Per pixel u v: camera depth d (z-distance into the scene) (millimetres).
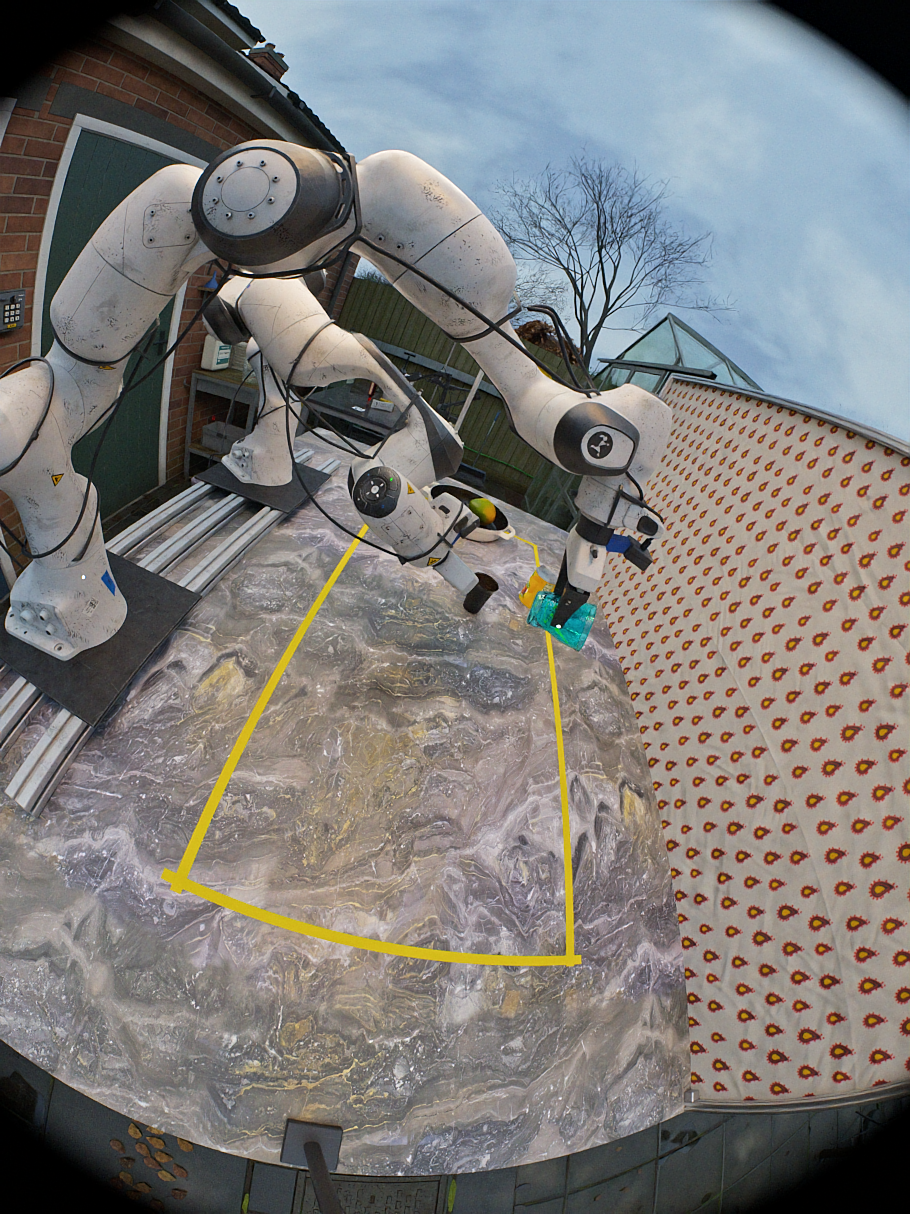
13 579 1061
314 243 206
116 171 496
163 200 136
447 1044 263
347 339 428
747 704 573
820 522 509
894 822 230
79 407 250
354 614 762
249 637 610
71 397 233
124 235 140
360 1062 219
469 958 362
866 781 297
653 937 441
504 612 986
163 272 190
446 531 557
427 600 894
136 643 450
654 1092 213
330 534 935
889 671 319
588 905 468
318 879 382
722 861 468
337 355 430
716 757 593
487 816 543
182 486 2206
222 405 2436
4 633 325
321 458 1259
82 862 249
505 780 607
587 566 480
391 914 381
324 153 141
